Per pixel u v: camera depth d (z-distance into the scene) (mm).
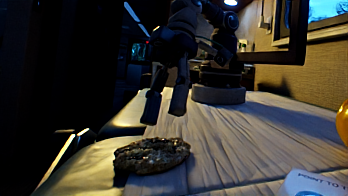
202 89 561
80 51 2206
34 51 1530
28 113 1535
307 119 469
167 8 1933
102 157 212
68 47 2033
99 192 156
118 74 9325
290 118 462
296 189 172
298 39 340
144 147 207
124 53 9421
